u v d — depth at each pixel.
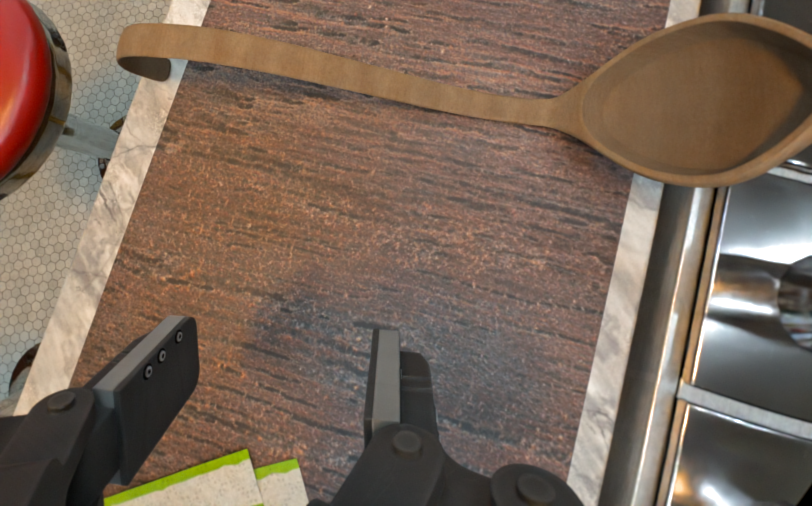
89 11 1.354
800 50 0.169
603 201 0.237
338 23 0.273
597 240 0.234
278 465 0.231
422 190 0.249
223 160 0.266
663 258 0.229
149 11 1.330
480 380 0.228
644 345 0.224
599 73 0.227
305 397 0.237
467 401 0.227
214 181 0.264
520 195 0.242
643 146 0.215
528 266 0.235
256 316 0.247
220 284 0.253
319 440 0.232
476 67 0.258
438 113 0.256
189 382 0.127
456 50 0.261
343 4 0.275
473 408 0.226
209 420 0.240
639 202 0.236
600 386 0.223
